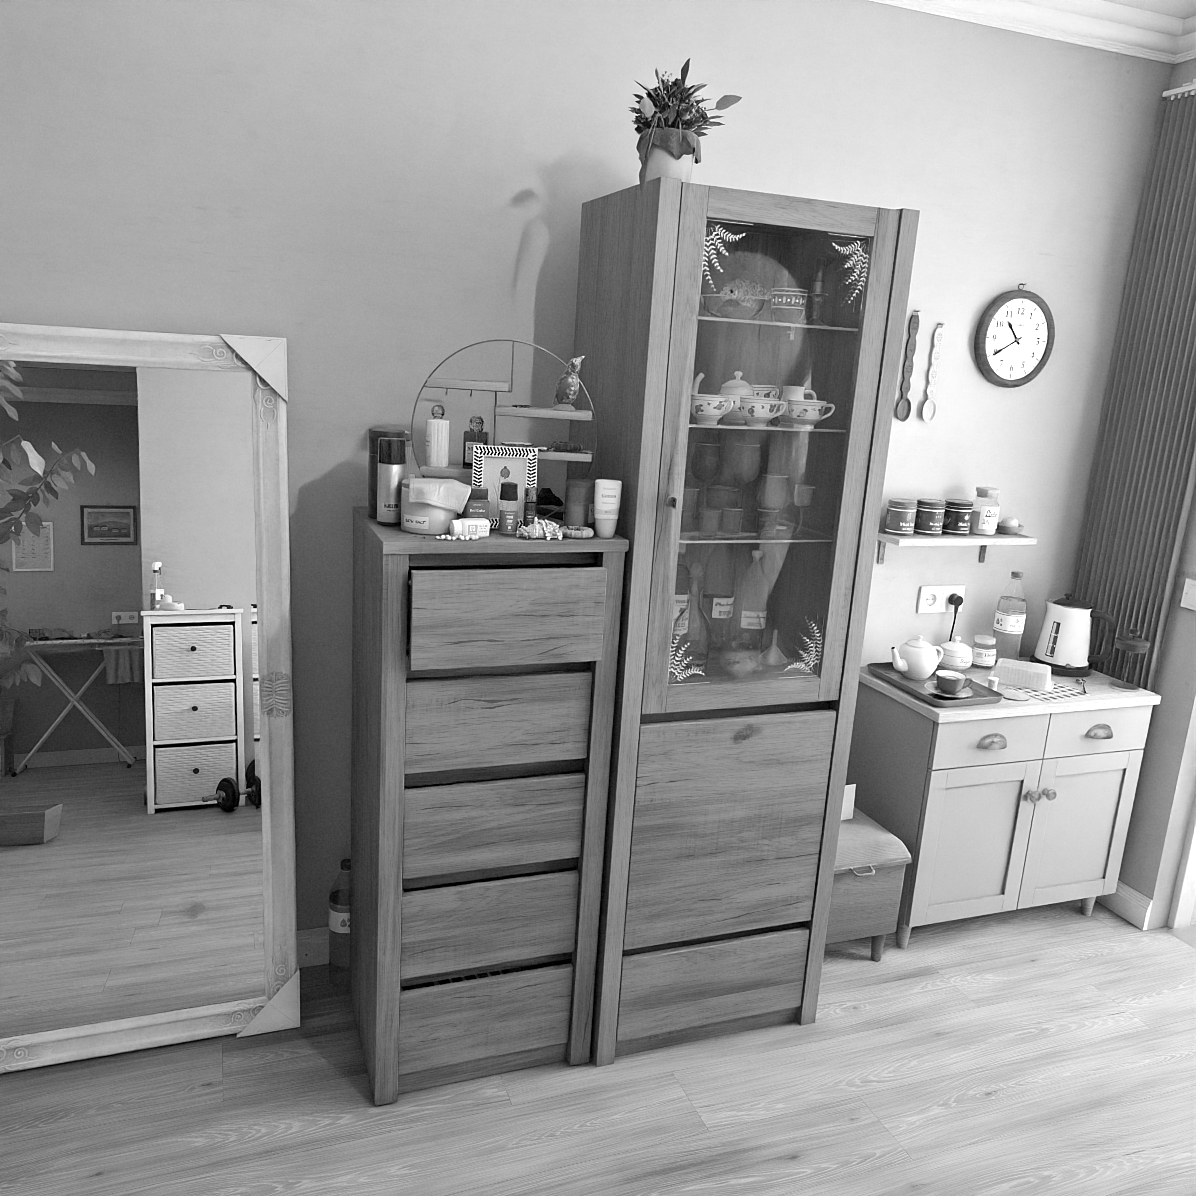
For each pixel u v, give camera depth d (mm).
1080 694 2921
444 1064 2246
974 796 2827
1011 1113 2302
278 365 2249
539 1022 2308
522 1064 2334
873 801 2980
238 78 2142
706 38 2468
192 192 2162
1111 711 2924
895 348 2176
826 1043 2496
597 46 2382
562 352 2529
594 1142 2138
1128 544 3096
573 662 2168
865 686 3001
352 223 2287
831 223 2056
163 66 2090
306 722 2527
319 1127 2133
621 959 2311
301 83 2185
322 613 2476
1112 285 3080
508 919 2214
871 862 2718
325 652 2501
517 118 2358
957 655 3044
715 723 2250
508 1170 2052
